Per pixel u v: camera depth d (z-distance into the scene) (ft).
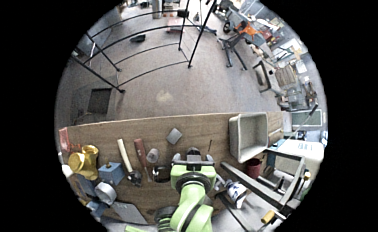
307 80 4.307
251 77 5.414
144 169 0.809
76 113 2.154
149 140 0.846
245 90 5.057
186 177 0.393
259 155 1.297
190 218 0.166
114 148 0.724
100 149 0.658
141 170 0.798
